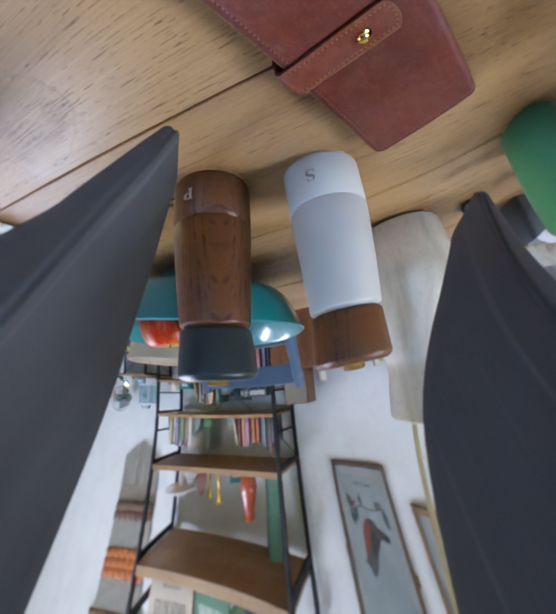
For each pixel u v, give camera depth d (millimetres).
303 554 1798
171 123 228
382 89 193
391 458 1776
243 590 1649
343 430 1957
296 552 1814
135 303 57
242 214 251
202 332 186
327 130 243
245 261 229
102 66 192
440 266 285
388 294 293
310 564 1732
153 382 2716
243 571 1738
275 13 156
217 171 264
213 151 251
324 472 1889
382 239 336
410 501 1681
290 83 183
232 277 213
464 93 199
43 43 177
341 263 200
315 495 1862
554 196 200
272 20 159
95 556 2370
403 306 277
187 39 185
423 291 275
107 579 2256
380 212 340
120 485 2500
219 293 203
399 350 262
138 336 430
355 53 171
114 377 52
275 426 1908
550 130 217
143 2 167
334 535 1764
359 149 261
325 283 197
